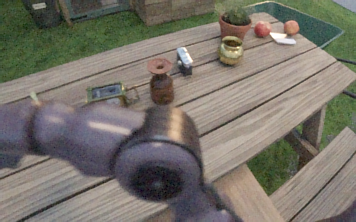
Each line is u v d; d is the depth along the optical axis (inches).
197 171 5.61
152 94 25.42
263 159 52.66
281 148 55.33
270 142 23.80
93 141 5.19
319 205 28.73
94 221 16.15
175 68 31.94
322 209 28.29
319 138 37.47
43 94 25.91
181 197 5.88
